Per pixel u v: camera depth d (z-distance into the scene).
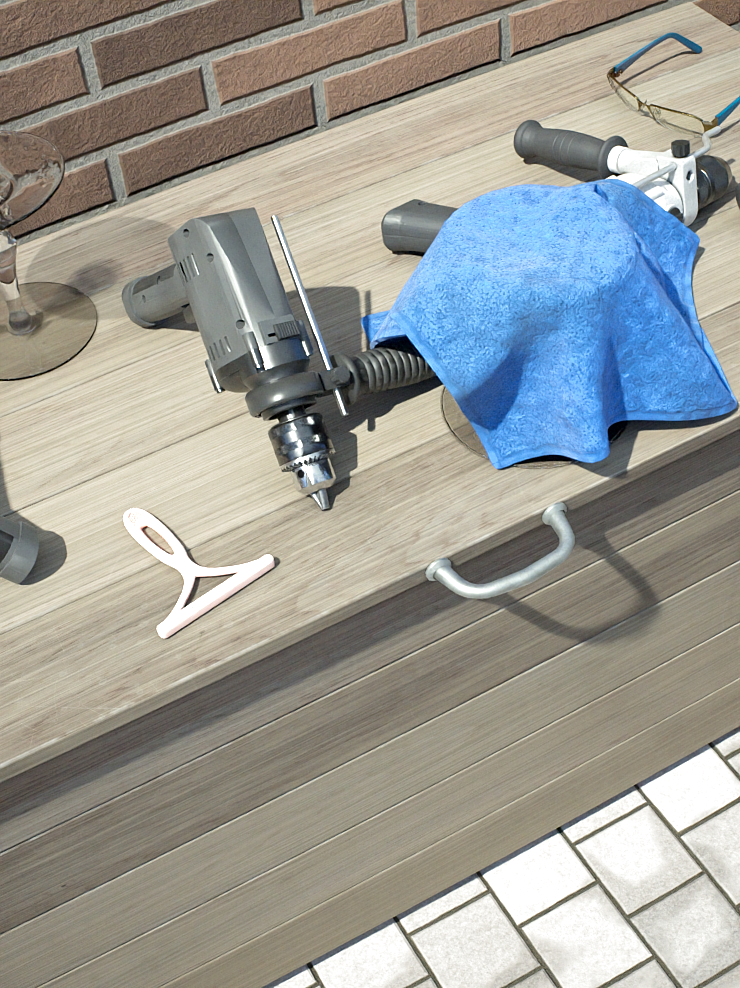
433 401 1.156
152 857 1.147
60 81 1.296
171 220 1.351
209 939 1.281
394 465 1.111
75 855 1.093
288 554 1.057
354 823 1.273
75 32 1.272
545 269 0.995
